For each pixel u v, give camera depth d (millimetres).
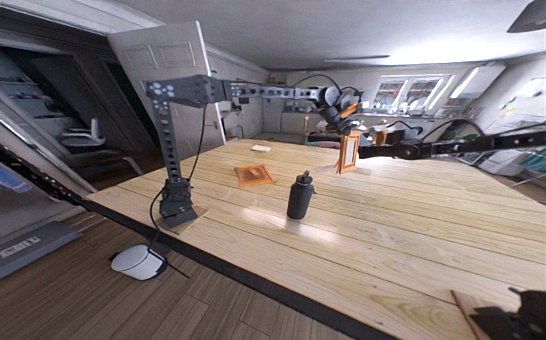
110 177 2161
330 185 759
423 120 3615
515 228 514
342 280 359
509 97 2741
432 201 648
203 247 434
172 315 797
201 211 562
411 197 673
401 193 701
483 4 1264
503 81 2951
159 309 819
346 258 409
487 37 1905
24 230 1216
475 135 3037
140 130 3076
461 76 3292
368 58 2831
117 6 1328
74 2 1151
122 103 2700
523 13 1116
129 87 2775
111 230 1301
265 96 395
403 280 361
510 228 514
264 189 718
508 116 2343
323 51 2539
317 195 678
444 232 495
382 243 454
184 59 1282
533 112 2378
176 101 292
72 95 2553
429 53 2569
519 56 2667
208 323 770
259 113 4619
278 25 1670
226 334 735
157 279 954
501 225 526
